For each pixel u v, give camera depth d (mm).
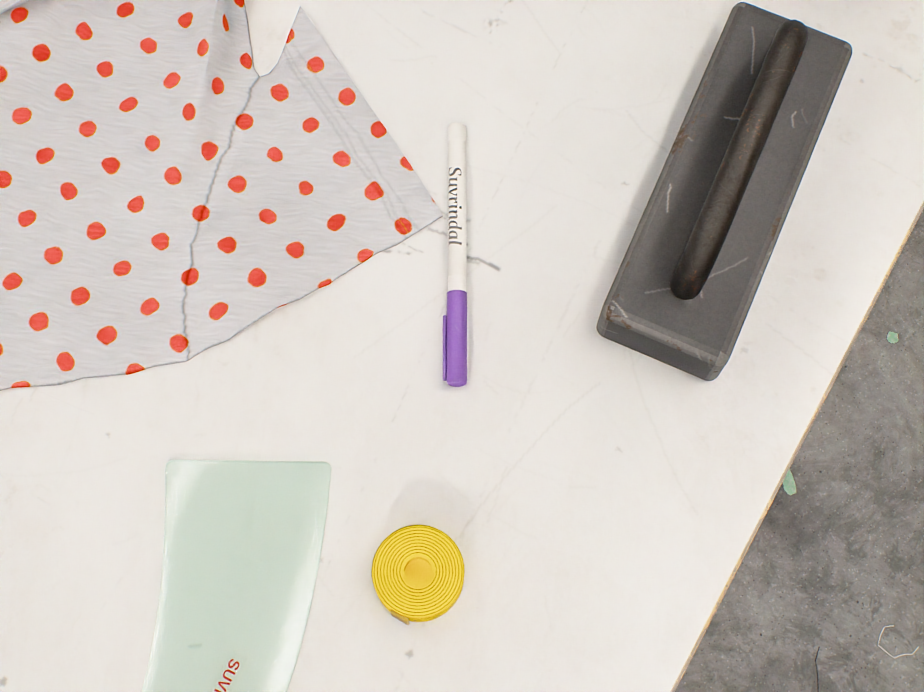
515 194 773
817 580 1570
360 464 729
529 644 703
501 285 758
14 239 755
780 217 728
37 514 721
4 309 743
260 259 753
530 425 736
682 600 710
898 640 1551
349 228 764
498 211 770
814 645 1549
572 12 805
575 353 747
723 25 804
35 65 775
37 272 750
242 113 784
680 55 798
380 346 748
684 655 702
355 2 807
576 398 740
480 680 698
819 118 744
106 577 712
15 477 726
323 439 733
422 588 692
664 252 721
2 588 710
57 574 712
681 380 743
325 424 735
